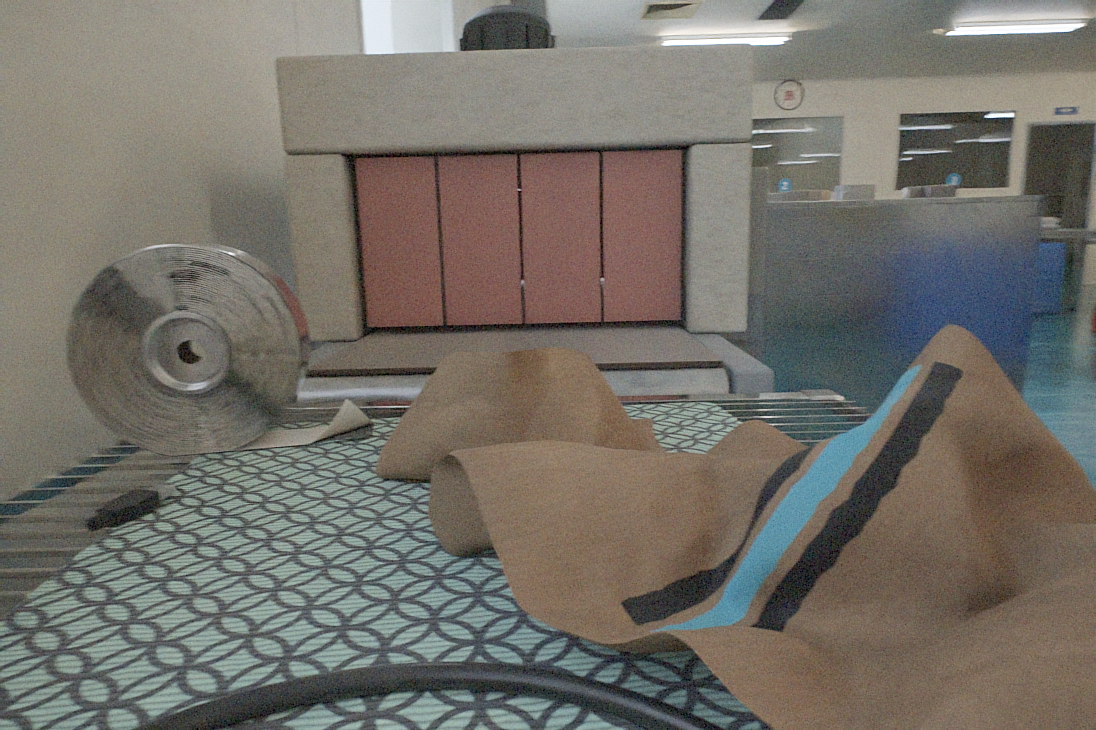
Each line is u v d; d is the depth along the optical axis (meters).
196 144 0.857
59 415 0.612
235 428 0.449
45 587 0.281
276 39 1.115
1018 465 0.270
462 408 0.360
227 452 0.451
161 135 0.781
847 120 9.022
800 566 0.240
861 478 0.241
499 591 0.268
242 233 0.977
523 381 0.350
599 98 0.792
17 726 0.200
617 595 0.238
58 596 0.273
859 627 0.234
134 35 0.735
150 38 0.764
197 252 0.425
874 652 0.219
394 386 0.643
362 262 0.881
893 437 0.245
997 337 1.450
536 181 0.828
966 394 0.262
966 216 1.405
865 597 0.240
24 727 0.200
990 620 0.185
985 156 9.896
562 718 0.198
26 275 0.578
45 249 0.600
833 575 0.240
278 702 0.200
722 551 0.265
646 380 0.640
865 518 0.238
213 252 0.429
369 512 0.348
